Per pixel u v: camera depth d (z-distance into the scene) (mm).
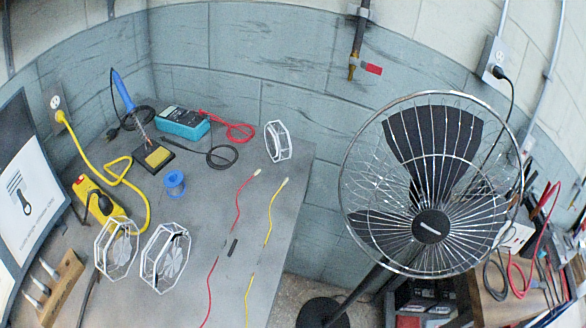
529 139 363
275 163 514
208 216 372
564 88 228
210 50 579
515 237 369
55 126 268
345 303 708
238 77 609
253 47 547
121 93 374
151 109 597
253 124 690
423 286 829
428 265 863
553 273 299
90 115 425
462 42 375
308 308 1032
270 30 510
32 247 127
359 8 385
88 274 207
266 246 351
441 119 264
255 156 521
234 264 315
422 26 398
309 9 458
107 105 492
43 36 160
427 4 364
